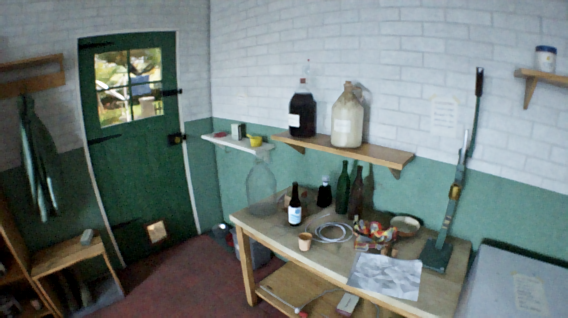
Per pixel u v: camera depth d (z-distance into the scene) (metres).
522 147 0.750
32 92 1.025
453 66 0.892
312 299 1.485
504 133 0.801
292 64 1.499
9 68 0.821
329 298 1.485
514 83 0.713
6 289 0.943
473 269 0.818
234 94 1.956
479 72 0.665
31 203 1.060
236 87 1.918
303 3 1.311
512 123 0.763
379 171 1.297
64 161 1.313
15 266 0.942
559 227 0.651
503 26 0.669
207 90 2.150
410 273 0.873
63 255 1.193
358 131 1.176
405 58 1.038
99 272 1.613
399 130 1.164
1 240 0.937
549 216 0.686
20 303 0.994
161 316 1.405
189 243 2.273
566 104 0.563
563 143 0.603
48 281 1.142
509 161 0.806
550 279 0.556
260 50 1.645
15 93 0.920
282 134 1.477
